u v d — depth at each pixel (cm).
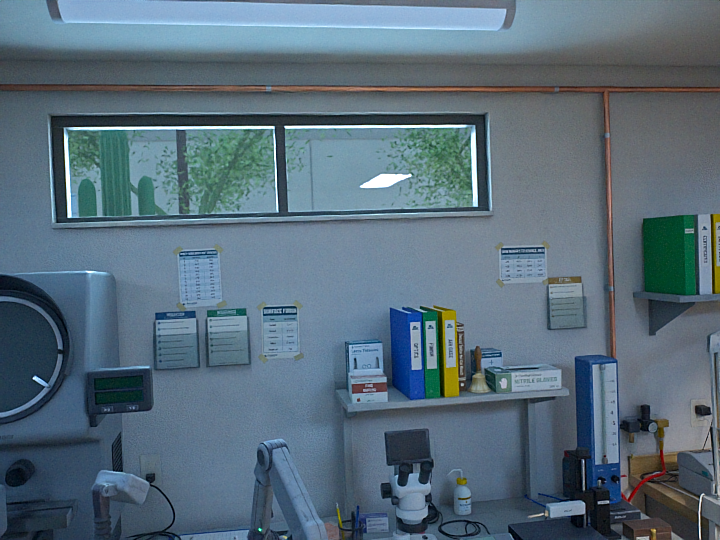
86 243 245.4
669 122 283.1
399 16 189.4
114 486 138.8
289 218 255.2
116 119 250.7
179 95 249.8
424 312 235.5
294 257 258.0
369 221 262.6
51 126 247.2
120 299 247.7
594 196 278.1
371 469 264.6
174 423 251.8
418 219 265.9
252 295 255.7
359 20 188.9
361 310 262.8
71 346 188.3
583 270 277.9
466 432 270.9
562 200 275.8
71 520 192.3
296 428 259.4
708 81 285.8
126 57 241.5
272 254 256.6
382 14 188.2
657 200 282.9
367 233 262.6
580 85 276.2
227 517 255.7
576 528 226.3
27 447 206.3
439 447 269.1
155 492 251.1
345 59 254.3
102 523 136.6
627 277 281.3
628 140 280.2
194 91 250.7
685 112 284.3
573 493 223.8
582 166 277.0
